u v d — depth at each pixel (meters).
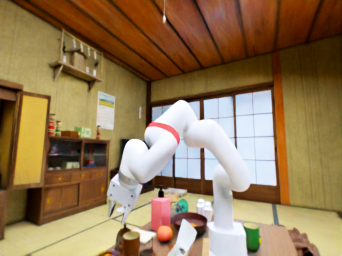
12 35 1.985
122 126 3.472
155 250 0.704
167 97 3.965
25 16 2.105
